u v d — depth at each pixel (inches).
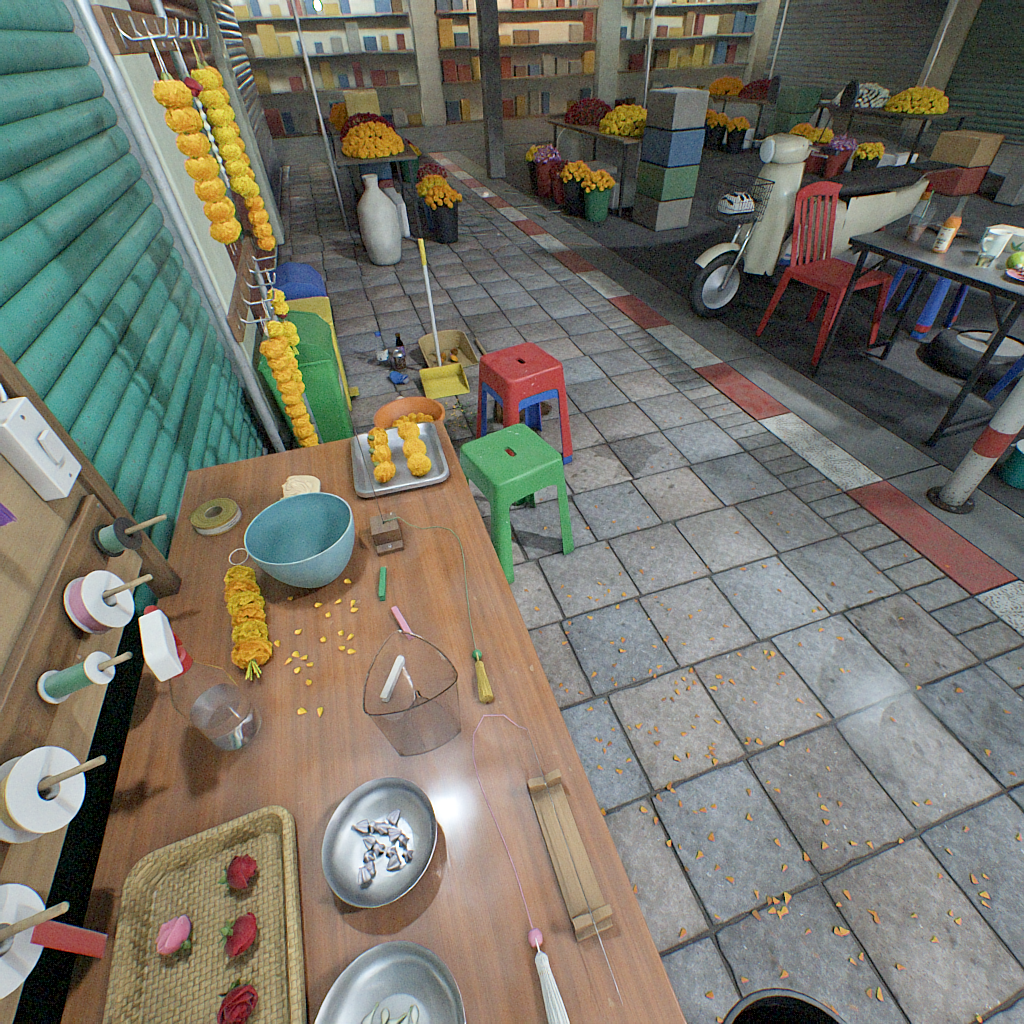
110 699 37.37
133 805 26.90
